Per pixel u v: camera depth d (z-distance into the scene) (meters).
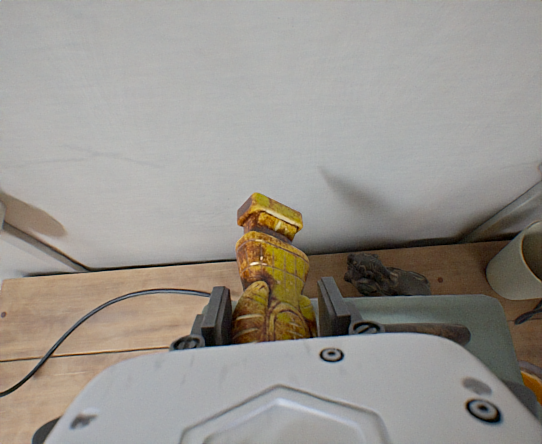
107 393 0.086
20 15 0.189
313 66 0.236
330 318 0.138
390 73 0.246
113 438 0.073
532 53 0.240
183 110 0.264
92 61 0.219
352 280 0.527
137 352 0.504
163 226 0.451
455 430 0.068
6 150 0.290
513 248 0.458
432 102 0.277
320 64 0.235
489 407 0.072
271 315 0.161
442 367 0.085
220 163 0.332
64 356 0.504
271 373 0.086
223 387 0.083
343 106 0.274
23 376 0.494
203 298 0.530
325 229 0.502
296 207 0.430
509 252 0.468
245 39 0.213
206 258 0.577
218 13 0.197
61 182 0.340
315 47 0.222
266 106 0.267
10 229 0.410
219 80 0.241
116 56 0.217
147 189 0.365
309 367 0.087
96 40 0.206
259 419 0.074
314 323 0.175
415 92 0.265
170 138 0.293
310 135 0.304
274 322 0.159
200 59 0.224
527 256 0.524
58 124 0.267
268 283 0.174
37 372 0.496
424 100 0.274
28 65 0.218
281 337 0.155
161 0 0.188
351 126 0.297
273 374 0.086
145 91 0.244
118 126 0.275
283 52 0.224
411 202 0.441
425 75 0.250
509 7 0.207
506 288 0.495
